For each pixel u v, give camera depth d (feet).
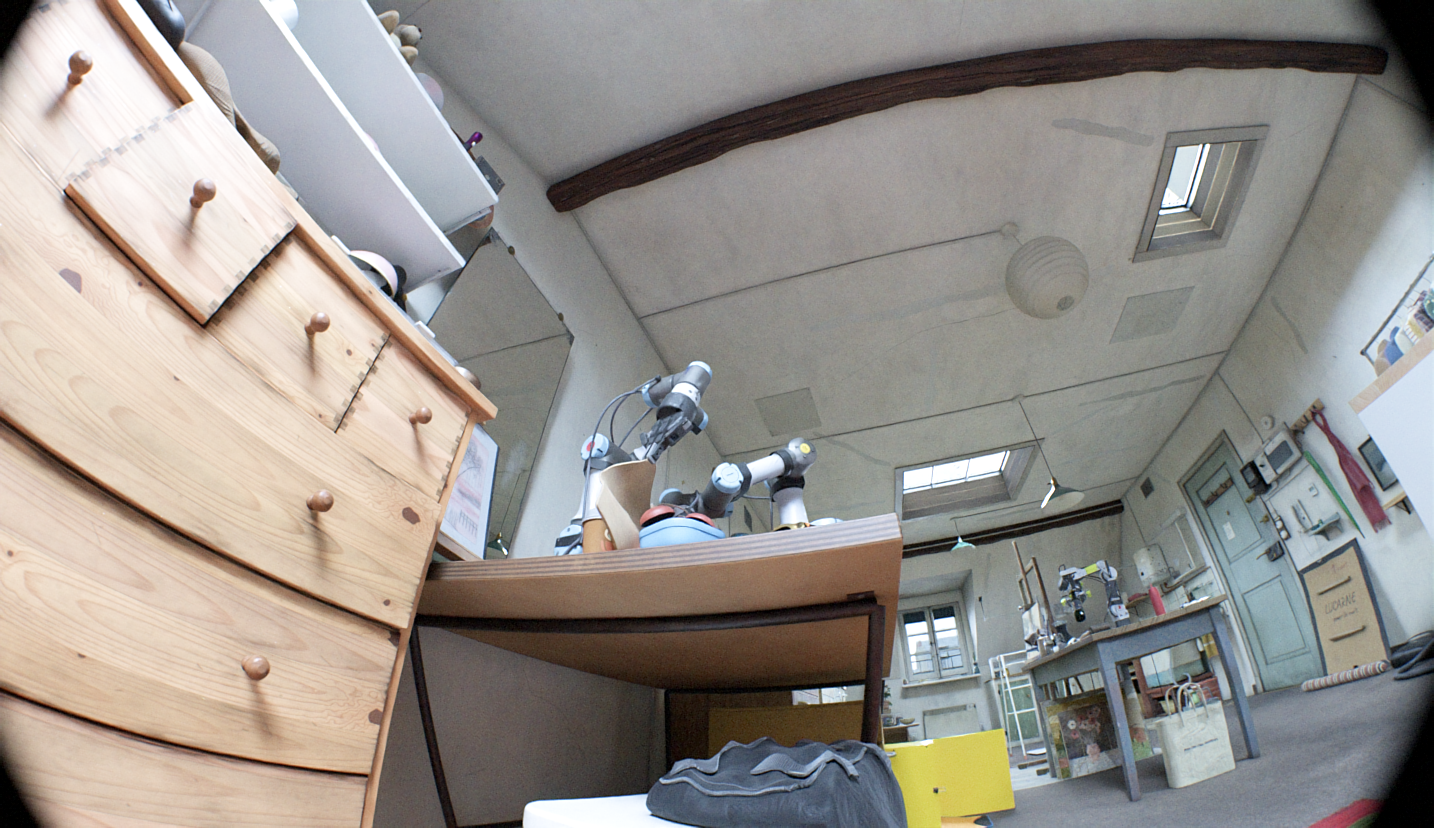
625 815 1.301
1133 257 6.509
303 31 2.165
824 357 8.987
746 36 4.163
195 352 0.987
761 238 6.919
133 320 0.799
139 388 0.810
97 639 0.583
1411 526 3.142
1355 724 2.184
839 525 1.450
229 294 1.086
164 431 0.871
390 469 1.722
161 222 0.855
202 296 0.996
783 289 7.698
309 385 1.410
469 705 3.101
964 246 6.794
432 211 3.521
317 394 1.438
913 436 11.130
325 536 1.338
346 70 2.471
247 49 1.613
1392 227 3.005
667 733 5.477
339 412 1.521
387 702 1.414
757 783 1.284
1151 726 8.597
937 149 5.572
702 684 5.256
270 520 1.155
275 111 1.950
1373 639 3.536
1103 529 14.872
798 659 3.414
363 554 1.470
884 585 1.745
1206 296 6.905
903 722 14.525
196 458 0.956
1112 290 7.152
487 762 3.053
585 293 6.530
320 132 2.120
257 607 1.056
